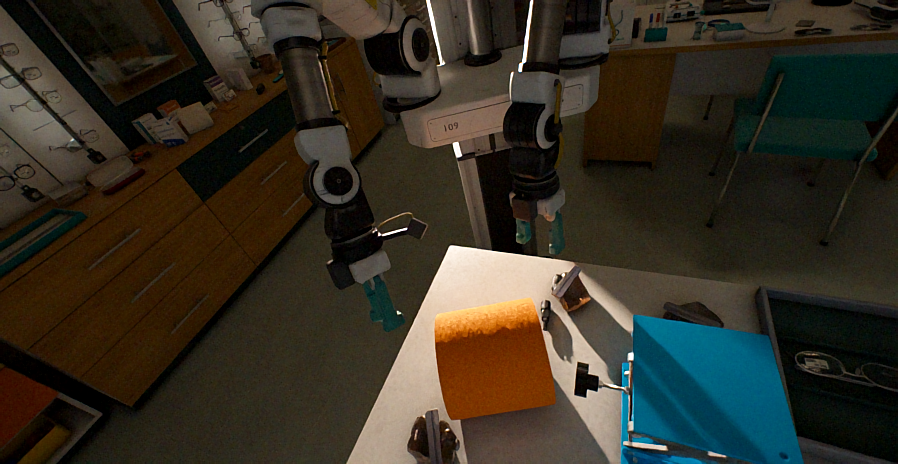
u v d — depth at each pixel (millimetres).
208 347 1904
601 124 2177
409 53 690
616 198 2141
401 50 682
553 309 720
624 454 510
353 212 473
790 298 634
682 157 2297
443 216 2313
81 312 1438
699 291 690
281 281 2159
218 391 1705
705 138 2391
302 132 447
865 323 590
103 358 1517
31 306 1310
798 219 1799
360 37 649
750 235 1783
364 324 1826
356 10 578
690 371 444
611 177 2284
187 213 1768
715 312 655
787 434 382
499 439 573
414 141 793
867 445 482
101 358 1511
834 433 497
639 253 1828
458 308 763
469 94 756
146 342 1657
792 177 2005
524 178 541
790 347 585
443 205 2393
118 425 1674
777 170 2064
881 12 1551
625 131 2157
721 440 389
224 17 2152
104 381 1527
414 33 686
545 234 2039
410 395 649
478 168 1131
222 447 1512
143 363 1654
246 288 2171
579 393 509
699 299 679
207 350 1891
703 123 2514
